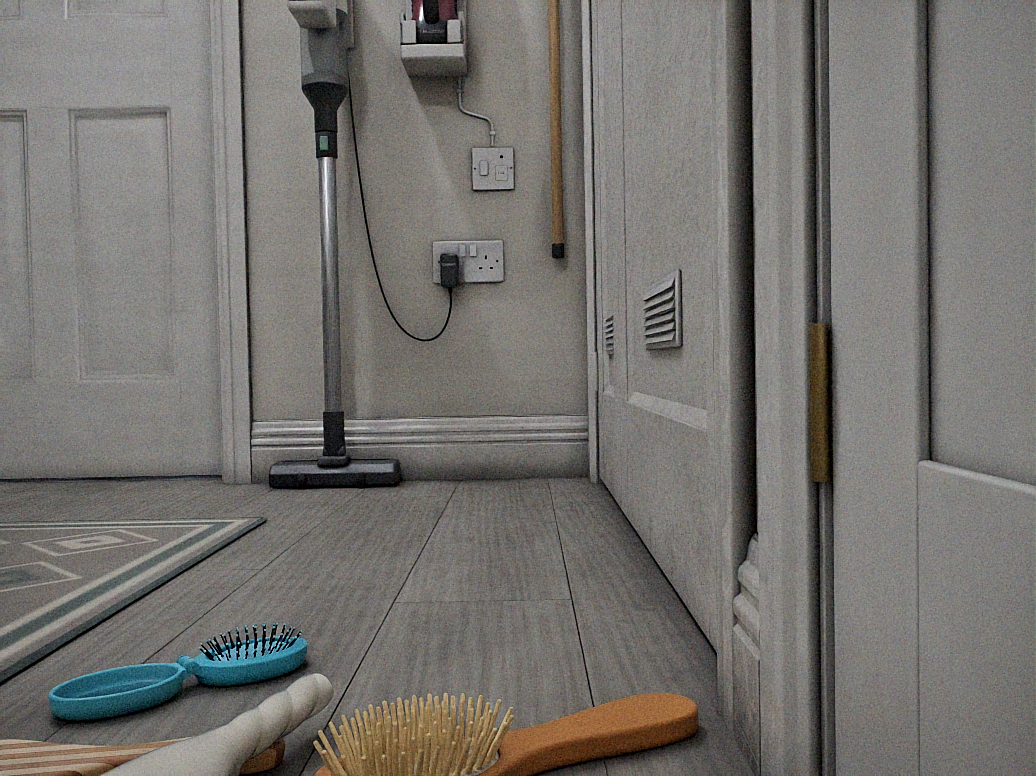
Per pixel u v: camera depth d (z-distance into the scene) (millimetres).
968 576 305
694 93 813
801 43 445
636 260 1248
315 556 1165
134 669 691
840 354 425
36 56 1984
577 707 639
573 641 790
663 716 575
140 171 1993
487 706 531
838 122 421
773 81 461
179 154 1988
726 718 603
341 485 1810
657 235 1050
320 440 1910
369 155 1907
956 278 322
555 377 1919
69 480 2012
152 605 938
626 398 1308
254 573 1075
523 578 1024
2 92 1987
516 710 636
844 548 424
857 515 407
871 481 390
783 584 465
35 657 760
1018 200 281
